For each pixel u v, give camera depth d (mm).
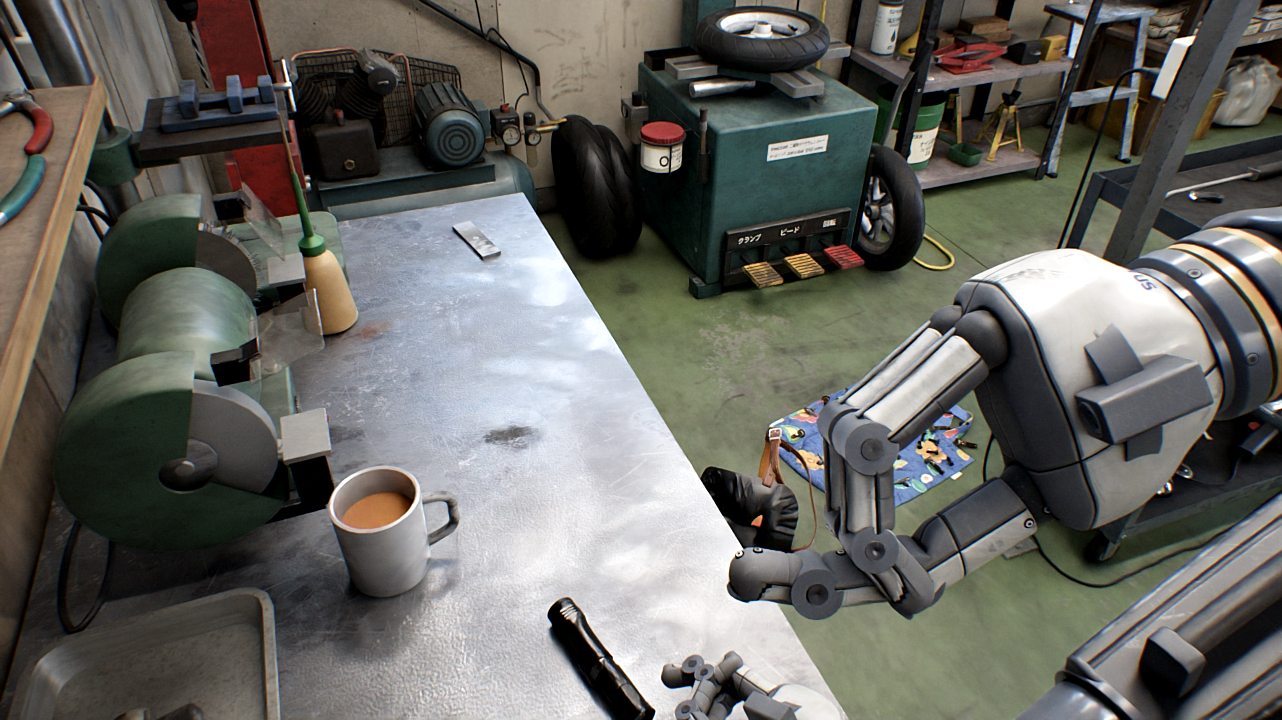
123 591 778
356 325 1114
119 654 720
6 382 483
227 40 1501
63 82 975
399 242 1287
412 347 1076
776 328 2574
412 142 2792
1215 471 1910
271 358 1056
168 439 683
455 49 2704
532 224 1335
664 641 739
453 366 1046
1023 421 272
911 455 2122
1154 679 447
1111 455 264
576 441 939
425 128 2444
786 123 2430
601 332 1105
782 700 560
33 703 669
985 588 1816
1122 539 1746
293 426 767
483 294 1175
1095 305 262
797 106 2508
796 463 2095
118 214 1077
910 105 2936
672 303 2681
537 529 838
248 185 1658
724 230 2569
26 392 877
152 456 687
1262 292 258
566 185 2972
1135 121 3599
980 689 1629
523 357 1061
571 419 968
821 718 538
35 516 833
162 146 993
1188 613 463
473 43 2714
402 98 2732
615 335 2541
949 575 286
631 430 954
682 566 803
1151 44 3408
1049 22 3333
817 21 2538
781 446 1974
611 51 2896
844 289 2749
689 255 2741
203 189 2418
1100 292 265
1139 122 3583
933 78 2957
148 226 875
